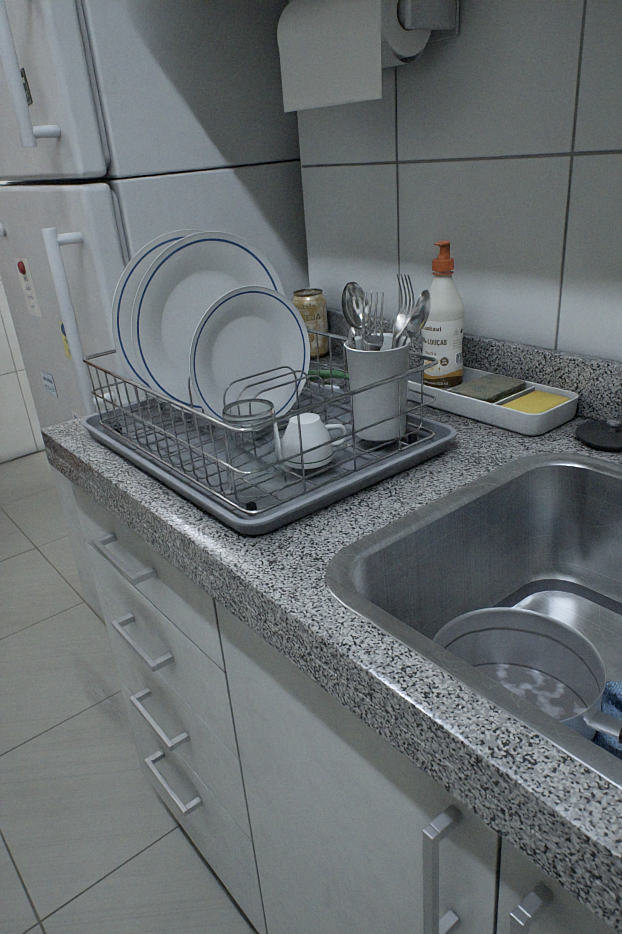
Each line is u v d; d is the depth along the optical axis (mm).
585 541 845
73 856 1381
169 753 1183
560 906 478
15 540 2556
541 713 478
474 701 495
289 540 714
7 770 1590
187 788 1162
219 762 979
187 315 940
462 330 1005
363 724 614
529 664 746
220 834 1092
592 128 834
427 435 917
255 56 1202
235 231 1275
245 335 901
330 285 1305
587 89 825
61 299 1153
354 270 1240
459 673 519
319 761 712
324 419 1007
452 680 515
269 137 1263
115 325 927
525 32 862
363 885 725
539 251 941
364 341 809
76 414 1482
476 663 755
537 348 979
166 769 1235
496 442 893
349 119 1135
